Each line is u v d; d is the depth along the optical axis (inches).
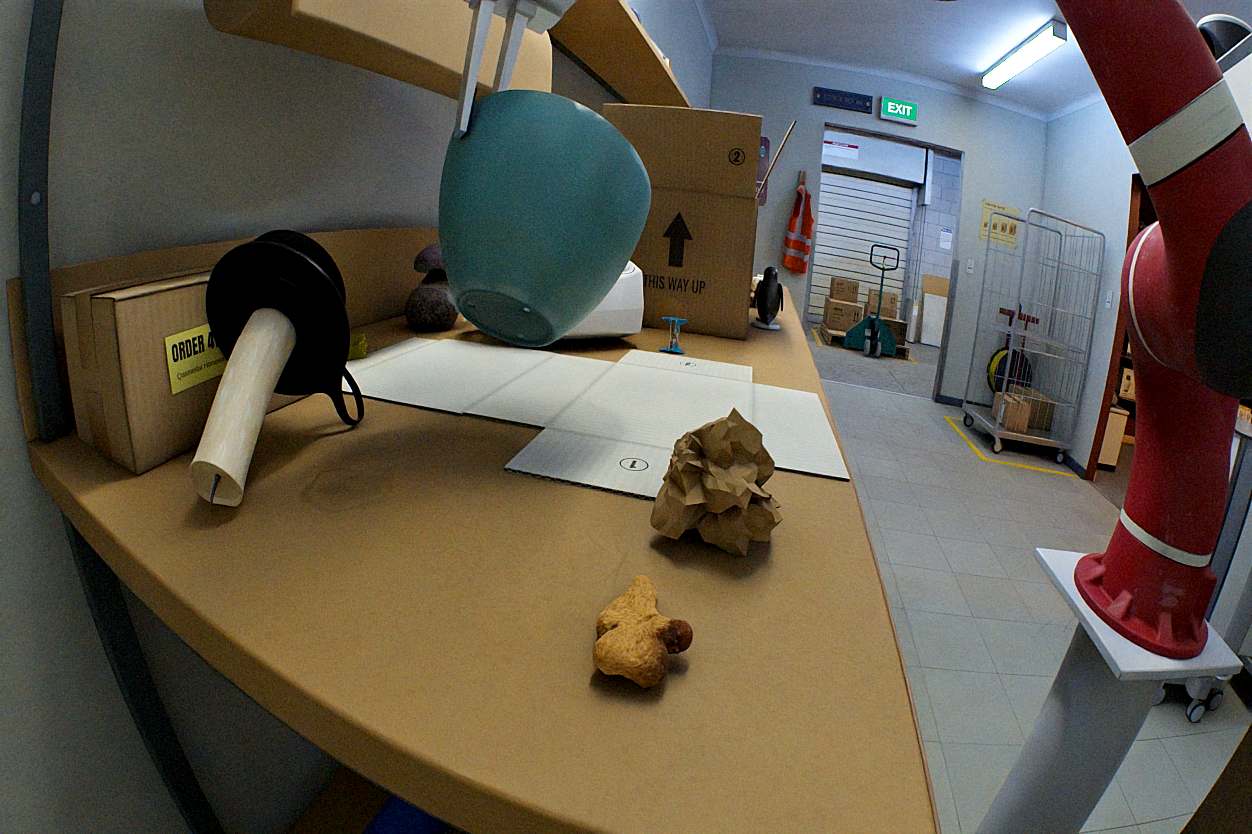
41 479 10.73
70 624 13.05
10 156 8.59
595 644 8.08
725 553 11.95
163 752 15.67
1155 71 8.09
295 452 14.15
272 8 12.87
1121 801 33.49
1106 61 9.48
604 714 7.45
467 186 13.59
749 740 7.13
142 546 8.47
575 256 14.26
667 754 6.85
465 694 7.42
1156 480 15.25
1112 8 8.42
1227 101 6.83
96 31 10.82
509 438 17.02
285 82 22.44
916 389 198.11
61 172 11.21
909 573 77.59
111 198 14.01
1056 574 19.93
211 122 18.47
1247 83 8.49
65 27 9.28
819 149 172.61
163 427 11.87
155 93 14.86
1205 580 13.57
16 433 10.66
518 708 7.35
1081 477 120.45
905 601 70.71
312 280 13.84
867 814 5.83
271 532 10.27
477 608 9.35
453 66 21.33
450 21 20.39
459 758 6.33
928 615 67.44
